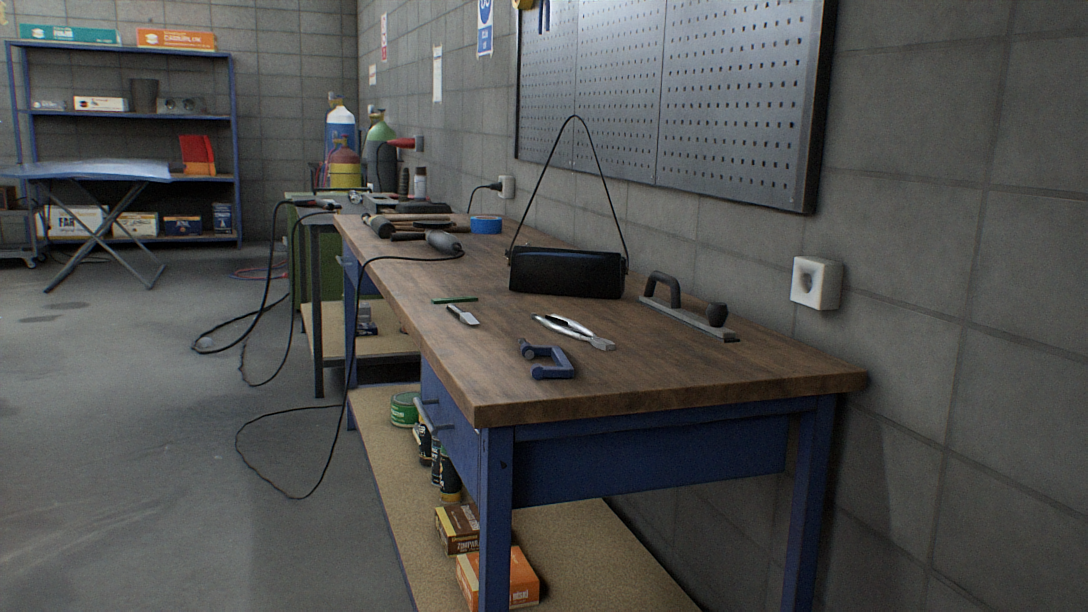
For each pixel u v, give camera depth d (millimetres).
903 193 1271
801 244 1517
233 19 7393
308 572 2249
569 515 2255
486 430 1165
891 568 1331
